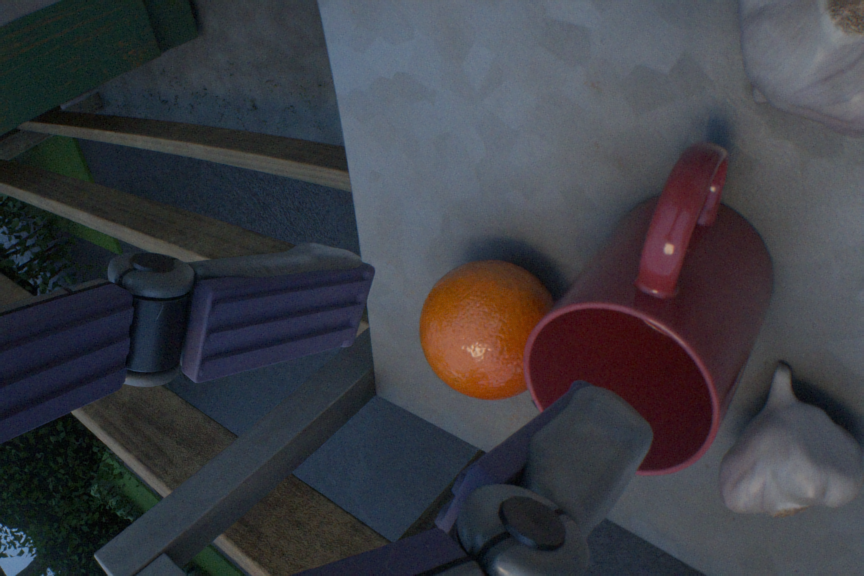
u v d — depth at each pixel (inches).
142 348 3.26
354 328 4.01
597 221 9.82
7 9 8.66
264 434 18.37
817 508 8.18
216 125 65.74
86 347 2.92
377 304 16.97
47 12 46.00
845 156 5.42
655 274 6.51
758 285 6.89
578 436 2.26
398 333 16.95
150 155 81.46
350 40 11.97
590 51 8.01
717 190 7.04
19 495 145.09
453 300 11.29
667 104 7.45
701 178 5.91
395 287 15.90
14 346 2.54
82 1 47.20
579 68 8.36
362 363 19.26
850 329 6.45
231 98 60.70
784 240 6.87
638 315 6.60
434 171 12.46
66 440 146.36
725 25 5.96
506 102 9.97
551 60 8.70
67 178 51.68
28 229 111.14
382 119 12.73
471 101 10.59
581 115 8.87
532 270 11.81
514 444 2.22
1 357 2.51
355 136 13.72
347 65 12.50
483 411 15.77
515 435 2.28
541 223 10.94
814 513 8.28
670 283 6.43
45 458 144.59
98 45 49.81
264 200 67.62
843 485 6.32
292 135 57.14
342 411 18.98
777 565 9.51
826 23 3.96
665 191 6.19
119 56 51.37
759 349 8.13
